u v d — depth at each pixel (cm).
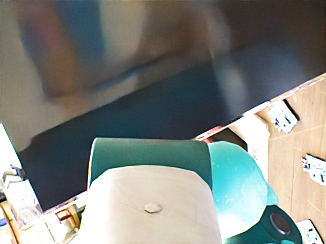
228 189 9.9
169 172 6.6
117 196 6.1
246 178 10.0
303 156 56.4
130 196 6.0
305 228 62.4
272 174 65.0
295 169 59.2
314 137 52.9
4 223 486.1
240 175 10.0
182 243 5.2
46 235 479.6
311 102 50.7
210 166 7.1
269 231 12.6
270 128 60.5
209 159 7.2
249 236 12.8
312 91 49.8
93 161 7.1
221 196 9.9
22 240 478.6
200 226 5.6
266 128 60.7
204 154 7.3
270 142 61.9
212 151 10.4
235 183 9.9
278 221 13.2
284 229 13.0
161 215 5.6
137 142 7.5
